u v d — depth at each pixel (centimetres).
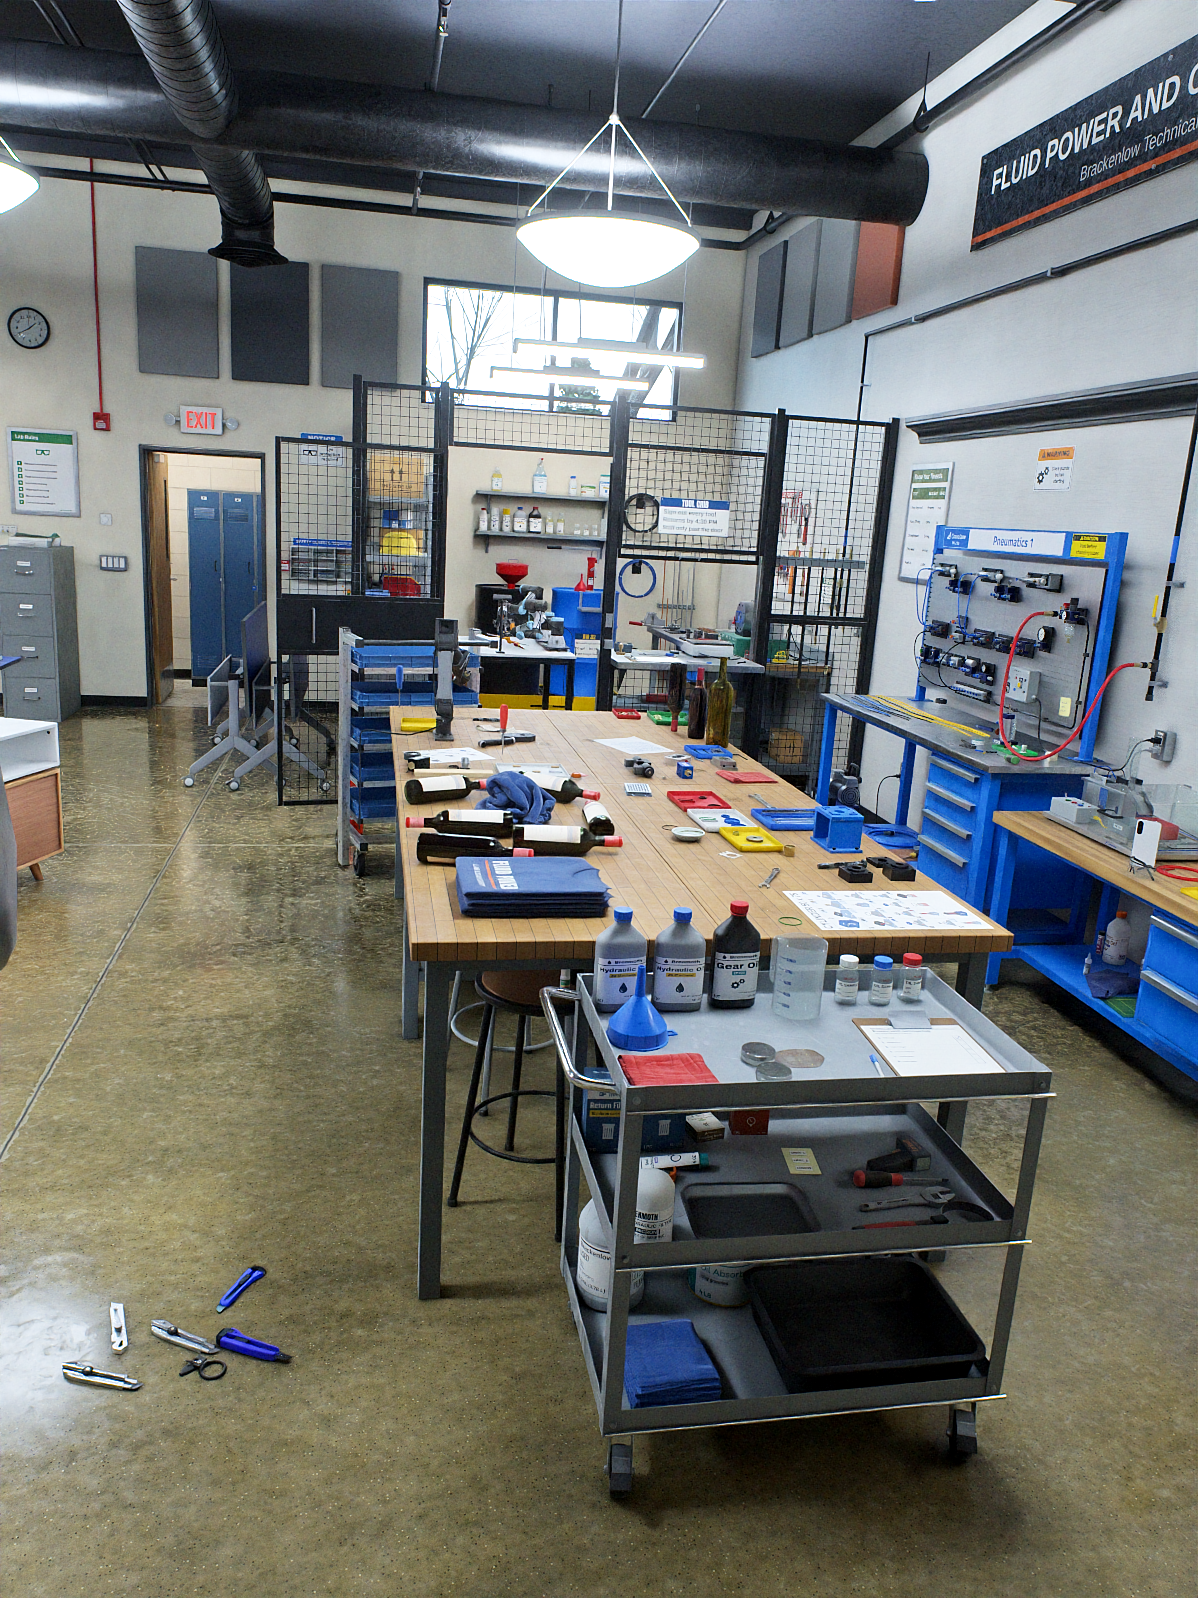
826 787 644.4
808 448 838.6
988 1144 355.2
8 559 869.2
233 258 796.8
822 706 797.5
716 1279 251.7
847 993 250.9
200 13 469.2
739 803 384.5
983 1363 235.9
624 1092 200.3
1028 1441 238.9
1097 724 482.3
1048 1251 303.3
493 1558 205.0
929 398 657.2
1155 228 468.6
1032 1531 217.2
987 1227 220.6
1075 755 497.0
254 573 1088.5
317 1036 400.3
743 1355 238.7
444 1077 258.2
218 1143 330.8
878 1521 217.4
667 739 489.3
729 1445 233.2
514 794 338.7
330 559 979.3
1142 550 474.3
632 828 345.7
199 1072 370.6
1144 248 475.2
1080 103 515.1
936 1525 217.3
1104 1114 378.2
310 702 1005.1
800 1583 203.7
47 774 528.5
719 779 418.8
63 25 652.7
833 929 268.4
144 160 807.6
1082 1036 437.2
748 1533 213.1
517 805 342.2
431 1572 201.6
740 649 798.1
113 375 915.9
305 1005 424.2
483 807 344.8
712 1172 240.8
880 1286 257.5
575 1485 221.4
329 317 929.9
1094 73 509.6
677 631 904.8
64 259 890.3
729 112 728.0
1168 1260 302.5
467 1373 248.5
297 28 637.6
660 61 653.6
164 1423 230.4
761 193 652.0
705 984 252.5
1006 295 578.4
